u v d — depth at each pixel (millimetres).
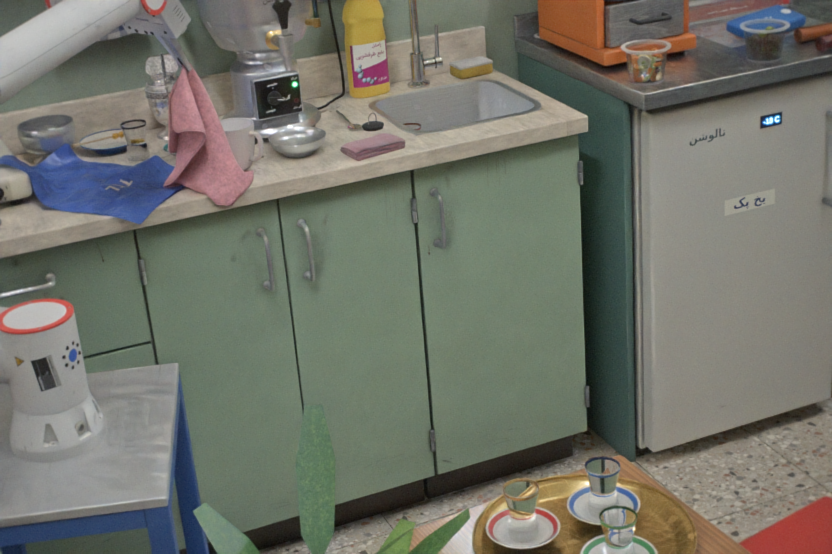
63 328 2105
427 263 2888
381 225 2815
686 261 3050
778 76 2941
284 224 2731
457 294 2943
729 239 3076
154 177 2719
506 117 2911
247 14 2743
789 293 3199
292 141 2837
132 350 2696
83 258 2594
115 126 2996
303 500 1680
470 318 2976
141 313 2677
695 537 1995
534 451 3258
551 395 3132
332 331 2855
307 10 2811
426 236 2865
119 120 2995
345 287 2832
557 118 2886
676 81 2887
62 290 2599
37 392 2118
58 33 2066
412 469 3052
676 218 2999
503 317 3009
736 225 3070
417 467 3056
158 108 2917
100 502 2032
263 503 2932
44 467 2135
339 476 2984
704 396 3205
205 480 2858
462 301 2954
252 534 3031
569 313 3074
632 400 3200
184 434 2443
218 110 3074
